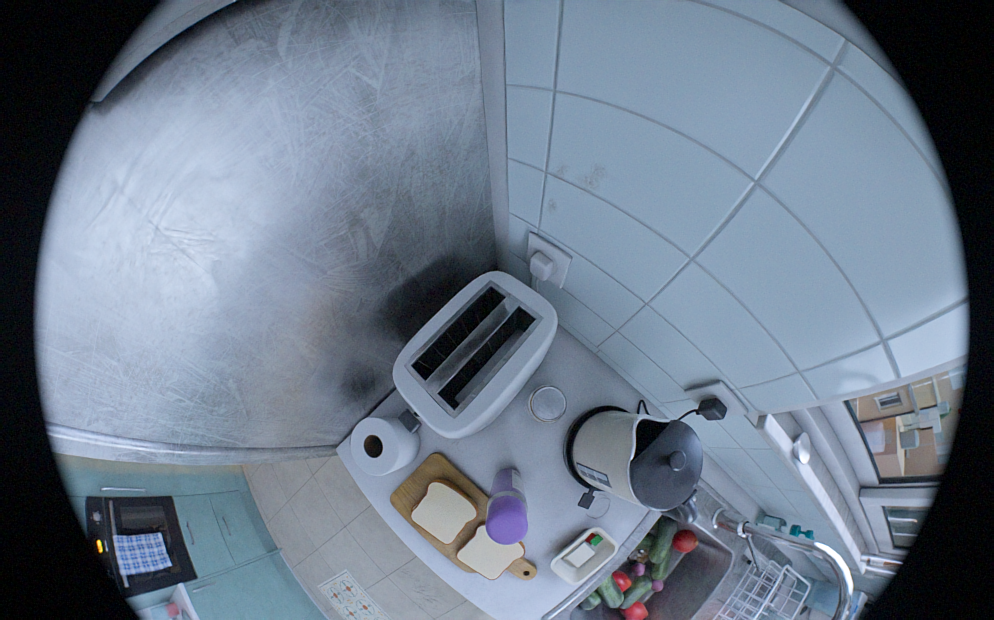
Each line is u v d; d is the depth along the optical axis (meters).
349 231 0.175
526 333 0.291
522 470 0.372
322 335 0.219
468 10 0.077
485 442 0.399
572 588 0.243
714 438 0.291
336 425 0.346
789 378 0.121
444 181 0.220
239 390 0.142
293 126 0.078
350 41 0.057
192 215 0.051
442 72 0.120
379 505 0.334
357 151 0.129
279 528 0.775
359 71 0.080
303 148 0.094
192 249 0.061
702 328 0.206
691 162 0.111
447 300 0.396
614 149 0.154
